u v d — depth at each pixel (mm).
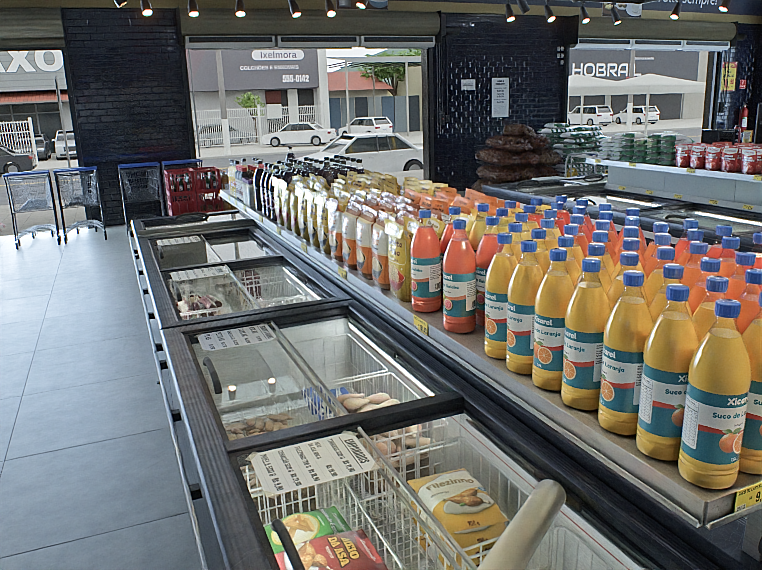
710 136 9774
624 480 1471
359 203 2382
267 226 3449
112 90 9606
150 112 9889
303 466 1661
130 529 2697
